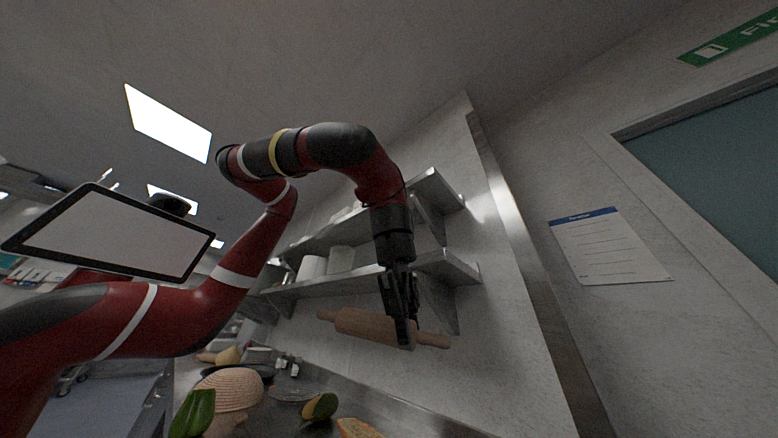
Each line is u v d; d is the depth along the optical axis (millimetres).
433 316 680
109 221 390
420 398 591
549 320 466
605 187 757
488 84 1176
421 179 668
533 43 999
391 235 307
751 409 416
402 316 254
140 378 3320
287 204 567
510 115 1267
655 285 573
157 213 455
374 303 916
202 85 1335
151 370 3518
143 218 433
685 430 453
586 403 376
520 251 577
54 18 1087
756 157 589
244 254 488
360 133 263
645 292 580
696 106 708
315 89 1291
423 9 930
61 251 338
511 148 1146
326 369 925
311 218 2316
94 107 1563
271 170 358
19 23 1121
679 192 664
